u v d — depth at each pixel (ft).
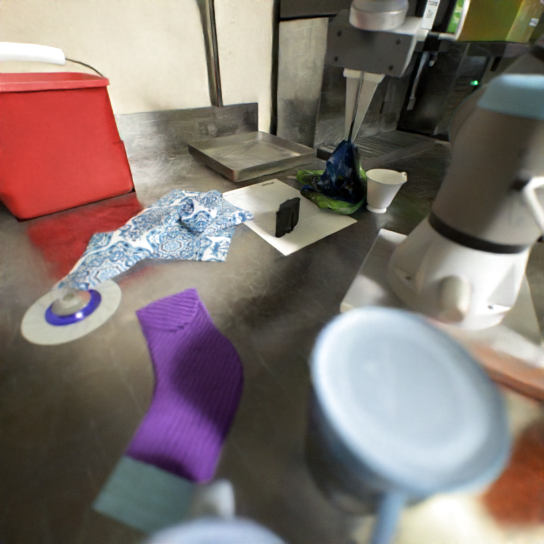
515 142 0.603
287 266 1.167
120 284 1.053
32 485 0.567
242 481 0.580
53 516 0.530
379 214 1.568
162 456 0.602
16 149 1.231
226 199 1.673
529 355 0.791
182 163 2.182
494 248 0.738
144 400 0.709
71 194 1.478
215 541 0.295
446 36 1.018
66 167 1.397
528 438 0.660
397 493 0.324
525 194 0.600
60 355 0.805
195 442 0.625
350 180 1.614
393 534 0.340
